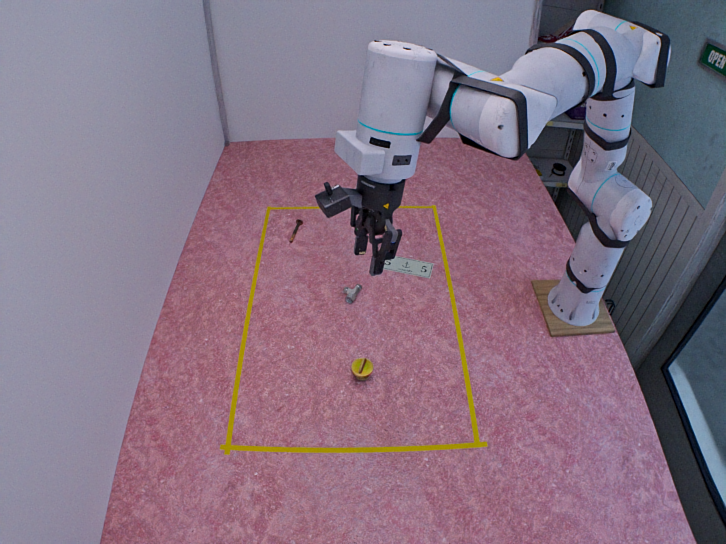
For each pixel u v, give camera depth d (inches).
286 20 61.92
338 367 44.05
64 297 30.12
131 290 41.81
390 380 42.98
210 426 39.21
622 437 37.39
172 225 52.82
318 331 47.20
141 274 44.18
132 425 38.77
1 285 22.81
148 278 45.89
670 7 54.16
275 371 43.66
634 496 33.02
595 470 35.33
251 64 66.66
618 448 36.62
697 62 49.91
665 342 67.04
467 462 36.84
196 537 31.73
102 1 31.83
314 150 73.51
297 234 58.25
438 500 34.49
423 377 43.18
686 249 57.41
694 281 58.82
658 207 65.09
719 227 51.72
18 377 23.90
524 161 71.81
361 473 36.35
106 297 36.78
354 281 52.31
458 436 38.66
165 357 44.53
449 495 34.77
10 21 21.78
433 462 36.96
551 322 47.17
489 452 37.42
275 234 58.29
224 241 57.40
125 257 40.62
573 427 38.64
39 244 26.96
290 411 40.57
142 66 41.74
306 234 58.24
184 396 41.36
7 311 23.31
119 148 38.60
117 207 38.84
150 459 36.45
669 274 62.62
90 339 33.69
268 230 58.87
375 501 34.56
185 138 56.33
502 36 63.76
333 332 47.11
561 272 53.28
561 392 41.44
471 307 49.44
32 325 25.92
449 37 64.23
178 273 53.29
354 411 40.63
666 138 60.87
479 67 67.67
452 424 39.53
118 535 31.03
